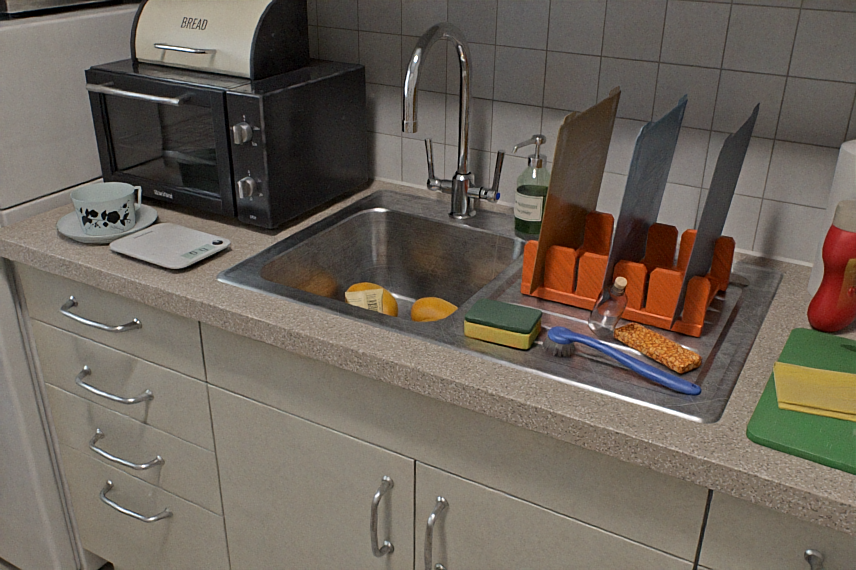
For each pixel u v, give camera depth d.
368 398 1.182
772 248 1.385
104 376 1.505
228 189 1.443
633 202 1.147
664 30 1.338
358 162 1.623
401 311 1.566
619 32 1.375
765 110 1.308
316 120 1.473
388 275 1.619
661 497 0.995
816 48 1.239
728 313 1.216
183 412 1.424
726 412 0.978
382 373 1.094
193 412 1.409
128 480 1.603
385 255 1.605
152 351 1.402
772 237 1.378
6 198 1.487
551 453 1.054
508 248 1.468
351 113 1.563
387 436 1.193
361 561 1.334
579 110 1.462
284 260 1.385
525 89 1.497
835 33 1.219
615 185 1.481
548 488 1.078
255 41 1.407
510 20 1.462
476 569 1.206
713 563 0.993
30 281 1.508
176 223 1.500
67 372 1.564
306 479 1.325
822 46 1.234
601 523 1.056
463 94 1.442
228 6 1.460
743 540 0.960
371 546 1.242
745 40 1.284
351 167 1.605
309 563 1.408
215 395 1.360
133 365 1.446
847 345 1.107
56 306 1.496
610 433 0.948
